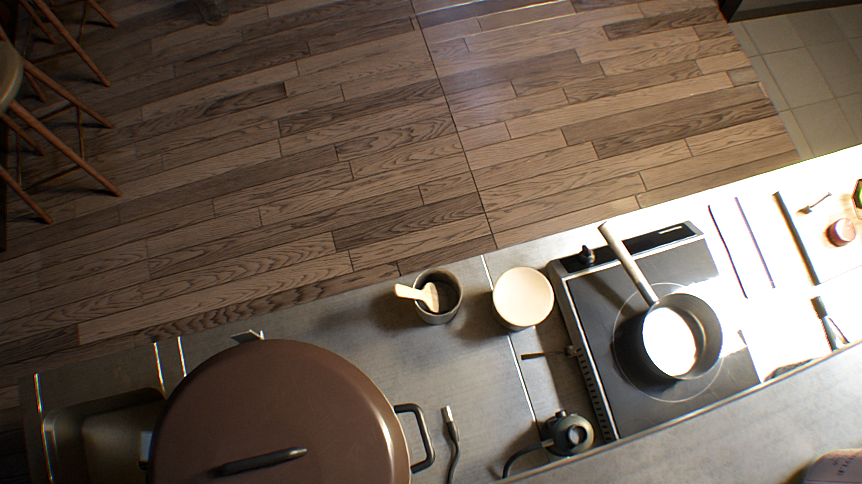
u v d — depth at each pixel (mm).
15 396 1994
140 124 2373
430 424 1129
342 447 807
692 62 2468
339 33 2509
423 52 2474
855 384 389
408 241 2200
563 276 1134
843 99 2424
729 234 1245
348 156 2314
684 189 2268
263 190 2269
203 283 2148
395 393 1149
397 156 2313
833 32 2555
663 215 1269
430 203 2249
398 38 2498
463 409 1139
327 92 2411
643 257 1139
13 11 2560
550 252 1242
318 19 2536
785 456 374
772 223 1254
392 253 2185
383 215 2233
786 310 1196
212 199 2262
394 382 1156
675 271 1129
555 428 1025
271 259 2178
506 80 2427
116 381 1151
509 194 2260
